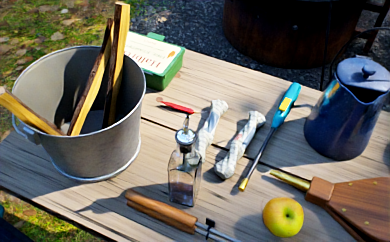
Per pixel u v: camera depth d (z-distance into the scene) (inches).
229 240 24.37
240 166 29.96
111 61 28.03
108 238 25.86
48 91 29.18
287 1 73.15
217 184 28.79
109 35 27.87
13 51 86.71
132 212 27.04
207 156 30.52
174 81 36.39
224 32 92.66
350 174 29.72
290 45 80.32
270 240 25.91
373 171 29.97
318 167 30.09
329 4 72.94
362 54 89.43
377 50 90.62
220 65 38.16
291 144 31.58
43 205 27.21
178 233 26.07
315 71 84.84
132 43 36.60
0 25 93.09
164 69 34.17
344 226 26.42
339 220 26.64
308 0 71.95
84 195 27.85
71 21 95.13
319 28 77.04
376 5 81.41
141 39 37.07
